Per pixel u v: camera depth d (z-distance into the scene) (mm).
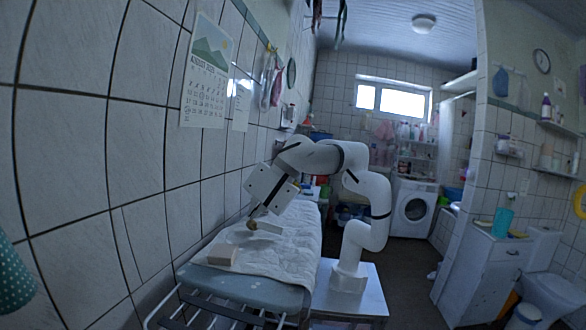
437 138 2908
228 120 709
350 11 1834
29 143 122
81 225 211
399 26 1938
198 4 393
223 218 759
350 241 703
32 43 93
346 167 530
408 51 2498
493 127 1143
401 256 2215
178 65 400
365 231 655
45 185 150
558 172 961
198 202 580
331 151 482
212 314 672
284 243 664
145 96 328
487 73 1091
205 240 632
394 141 2842
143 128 339
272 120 1244
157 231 405
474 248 1118
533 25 952
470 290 1037
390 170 2926
